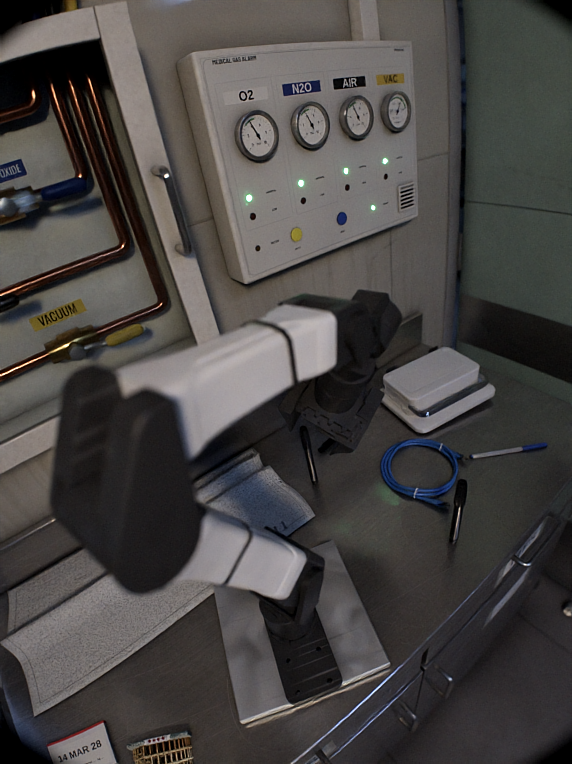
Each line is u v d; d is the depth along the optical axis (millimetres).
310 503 689
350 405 498
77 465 239
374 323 426
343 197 667
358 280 851
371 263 854
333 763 553
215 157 519
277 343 305
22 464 578
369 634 484
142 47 455
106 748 409
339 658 466
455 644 669
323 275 787
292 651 473
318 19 568
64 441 244
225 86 484
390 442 777
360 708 434
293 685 440
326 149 611
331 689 432
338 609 518
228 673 482
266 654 483
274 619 456
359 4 566
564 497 744
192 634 531
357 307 371
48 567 647
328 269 789
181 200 571
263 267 630
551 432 727
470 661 938
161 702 460
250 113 504
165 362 263
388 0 619
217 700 456
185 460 229
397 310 463
